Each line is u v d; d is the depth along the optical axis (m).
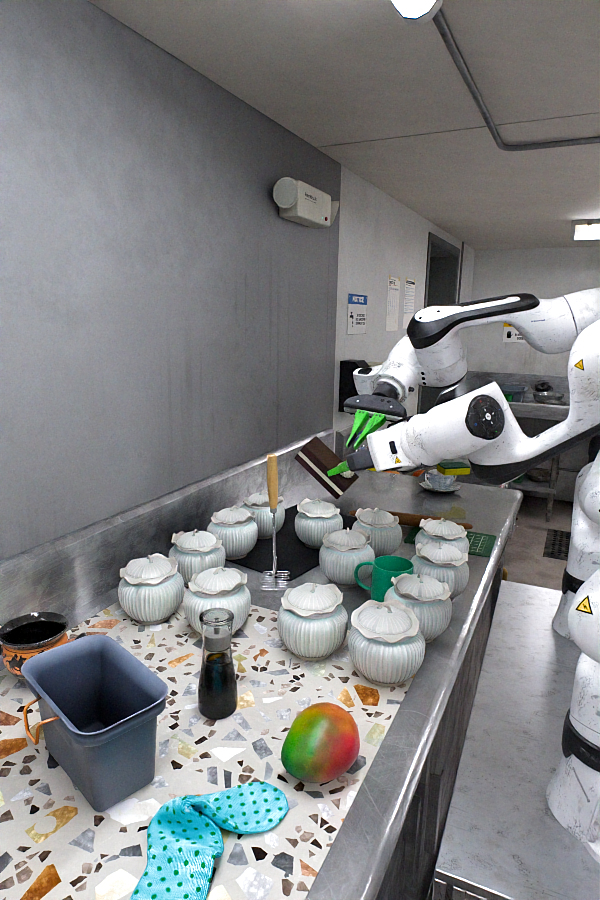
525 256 4.904
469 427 0.844
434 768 1.269
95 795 0.729
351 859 0.687
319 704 0.833
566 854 0.774
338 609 1.087
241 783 0.793
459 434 0.853
